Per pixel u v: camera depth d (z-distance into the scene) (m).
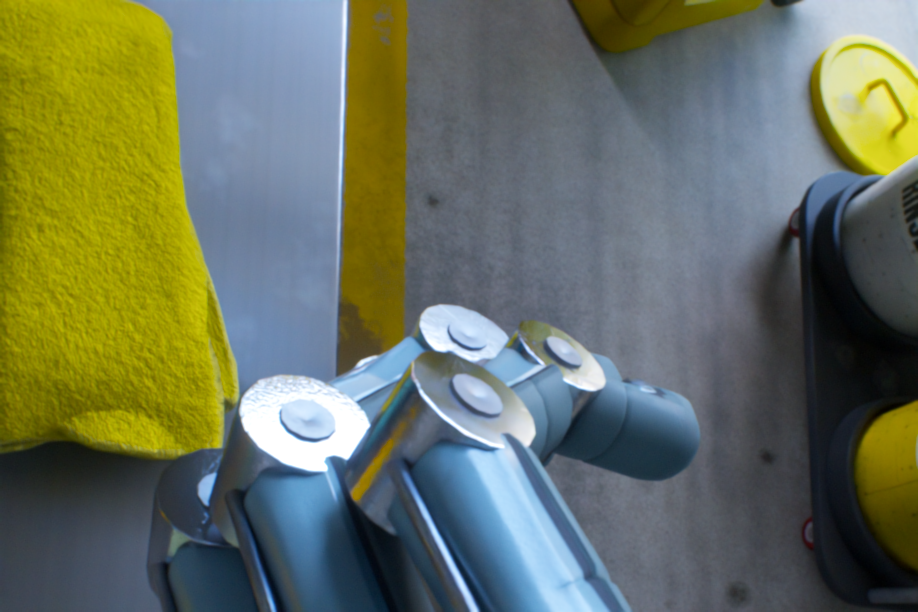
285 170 0.315
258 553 0.106
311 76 0.328
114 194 0.248
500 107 1.492
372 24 1.428
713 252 1.608
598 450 0.127
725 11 1.682
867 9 1.950
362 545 0.103
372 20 1.430
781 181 1.720
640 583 1.389
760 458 1.542
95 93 0.250
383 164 1.378
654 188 1.587
